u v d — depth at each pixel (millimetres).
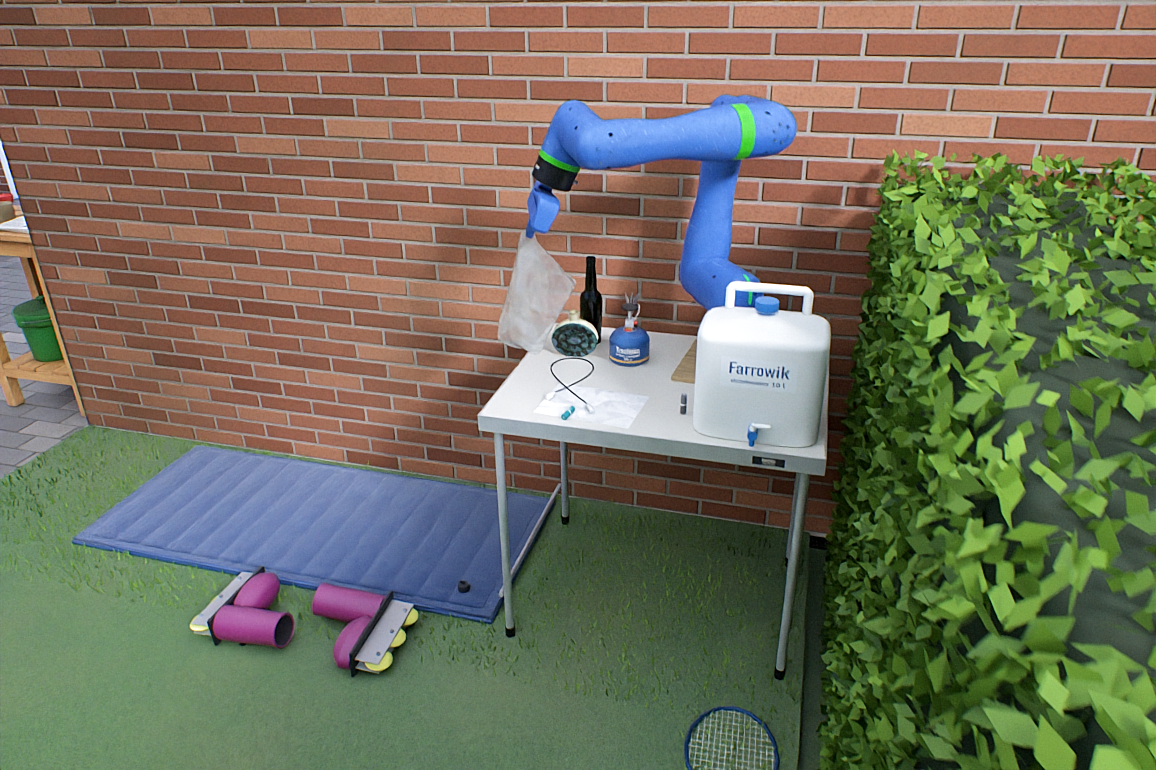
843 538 2019
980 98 2055
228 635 2259
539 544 2681
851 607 1671
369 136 2538
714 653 2247
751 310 1837
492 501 2850
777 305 1794
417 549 2624
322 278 2808
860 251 2293
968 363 1190
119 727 2051
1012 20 1971
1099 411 901
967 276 1430
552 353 2306
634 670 2194
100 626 2370
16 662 2250
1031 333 1203
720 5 2126
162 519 2783
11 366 3483
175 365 3158
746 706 2085
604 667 2207
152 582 2538
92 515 2857
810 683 2227
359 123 2529
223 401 3171
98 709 2102
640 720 2050
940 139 2122
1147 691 540
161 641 2314
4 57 2771
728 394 1820
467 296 2687
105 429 3396
